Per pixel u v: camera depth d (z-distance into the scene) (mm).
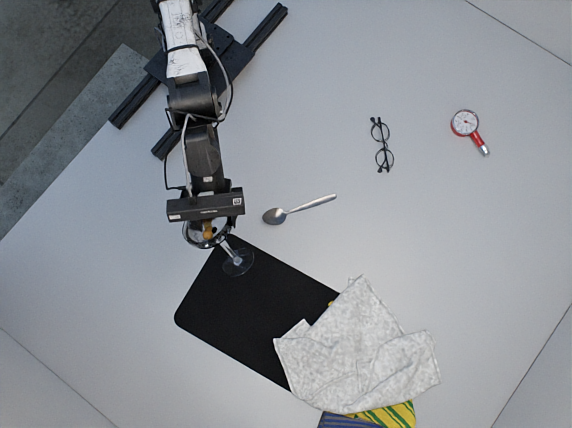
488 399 1313
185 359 1348
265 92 1505
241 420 1314
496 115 1476
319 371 1313
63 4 2404
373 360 1309
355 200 1431
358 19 1550
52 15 2392
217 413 1318
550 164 1442
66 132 2263
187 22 1004
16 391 1080
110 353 1355
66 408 1189
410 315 1361
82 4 2402
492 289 1372
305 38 1540
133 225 1428
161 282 1393
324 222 1419
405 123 1476
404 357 1306
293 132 1477
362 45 1531
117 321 1373
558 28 1430
